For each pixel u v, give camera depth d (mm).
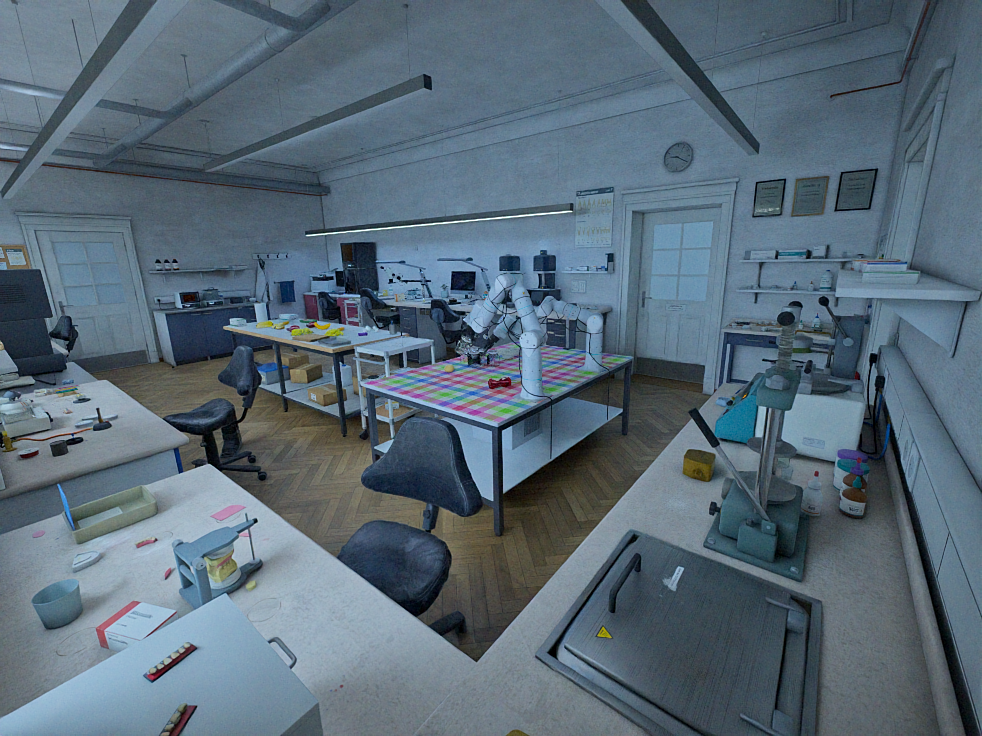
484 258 6615
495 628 1899
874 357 1822
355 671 866
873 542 1062
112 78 1958
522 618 863
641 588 901
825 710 678
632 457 3457
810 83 3875
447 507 1636
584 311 3326
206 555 1022
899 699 692
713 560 1001
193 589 1070
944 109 1704
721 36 3542
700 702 670
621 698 698
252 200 7984
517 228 6132
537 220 5903
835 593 908
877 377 1505
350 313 8040
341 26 3257
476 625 1917
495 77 4252
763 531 981
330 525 2662
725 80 4237
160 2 1397
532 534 2532
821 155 3926
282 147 6693
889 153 3651
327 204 8924
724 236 4524
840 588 921
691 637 784
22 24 3131
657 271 5401
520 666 763
